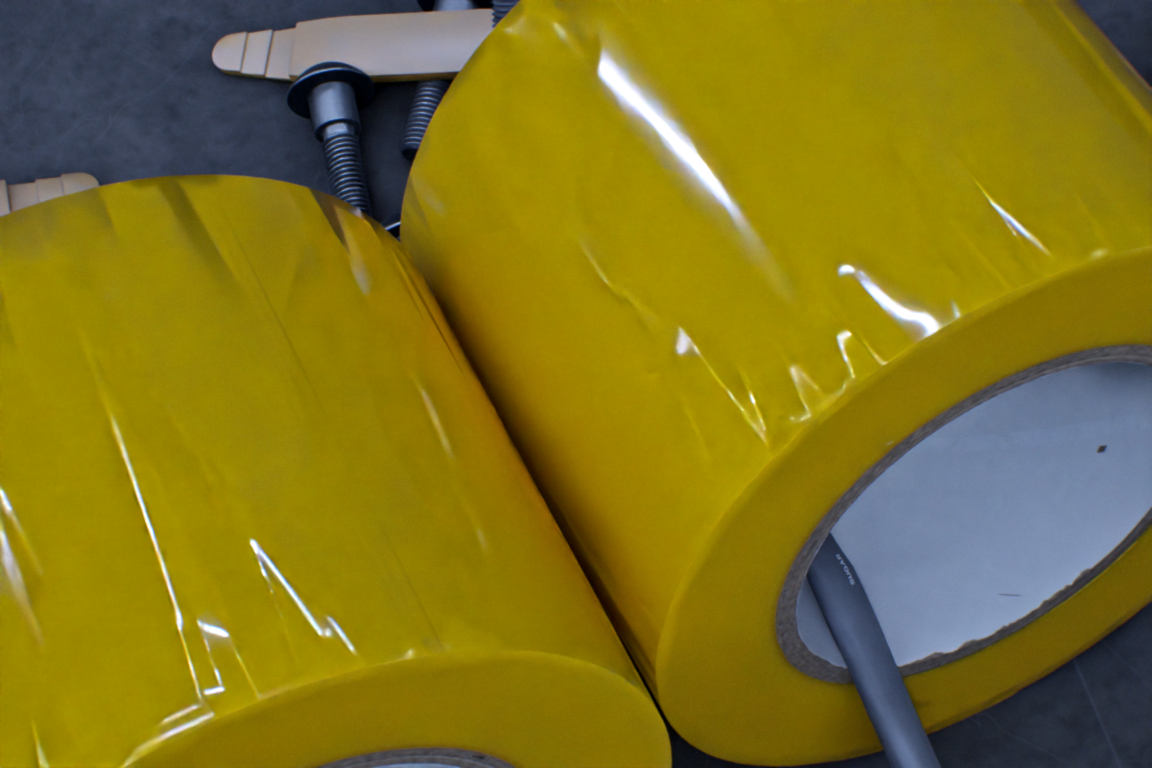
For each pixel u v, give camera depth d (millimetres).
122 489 463
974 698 578
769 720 546
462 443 494
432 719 466
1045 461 570
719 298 493
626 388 504
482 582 468
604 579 522
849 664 544
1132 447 555
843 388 477
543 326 521
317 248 508
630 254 506
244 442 470
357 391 486
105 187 499
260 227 504
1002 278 478
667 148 507
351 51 673
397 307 513
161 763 443
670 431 496
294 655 446
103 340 480
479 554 473
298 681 443
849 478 496
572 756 493
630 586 511
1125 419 555
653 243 503
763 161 498
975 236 483
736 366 488
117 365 477
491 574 471
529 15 530
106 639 450
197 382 476
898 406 487
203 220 500
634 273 505
